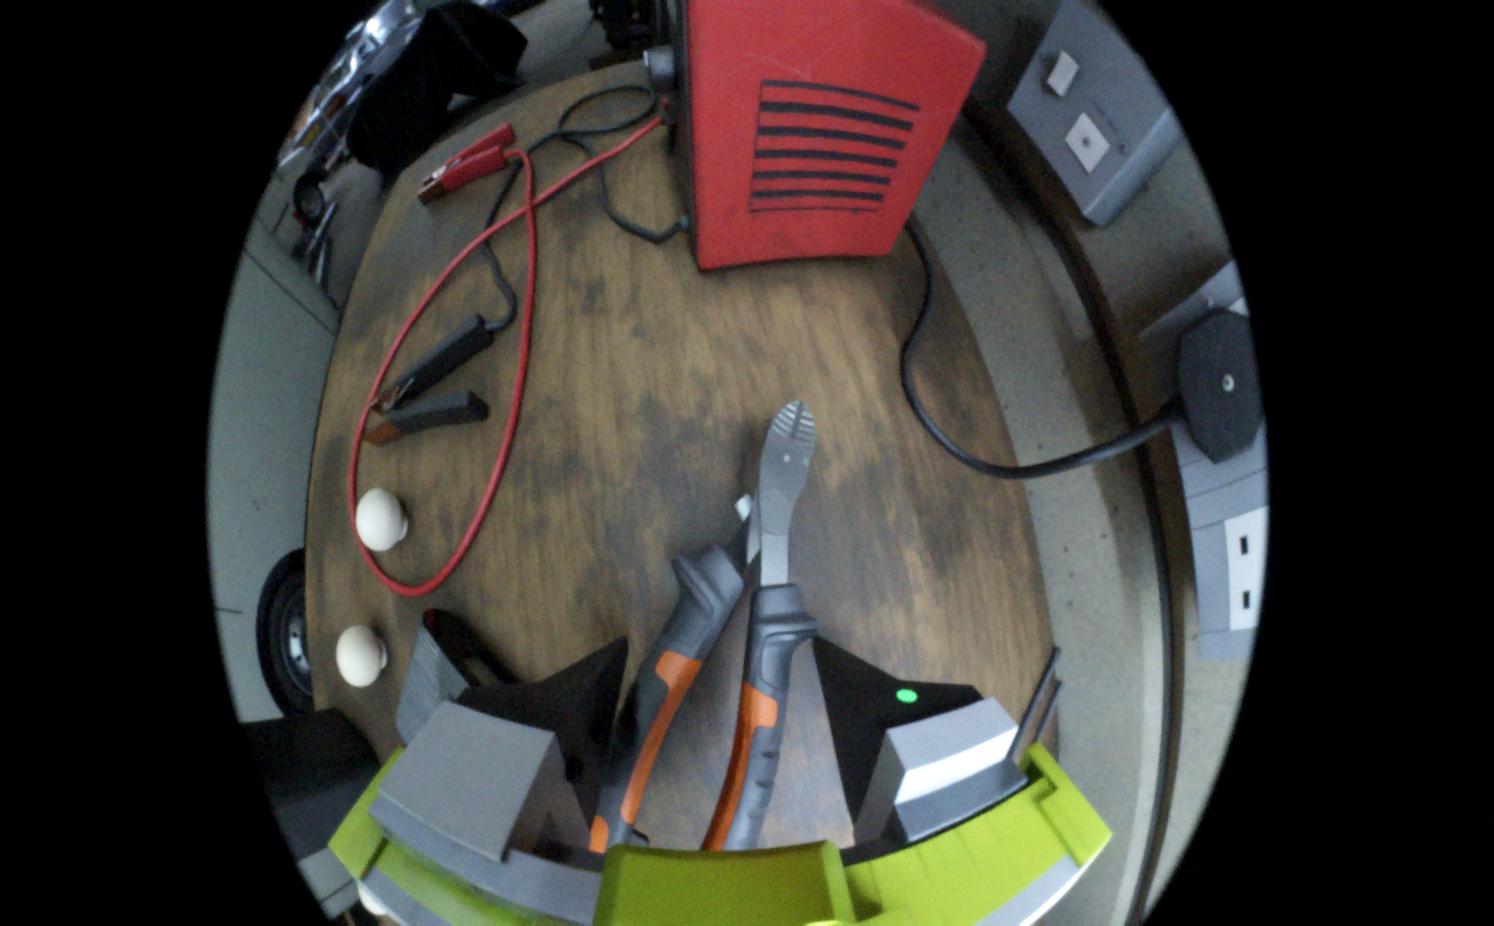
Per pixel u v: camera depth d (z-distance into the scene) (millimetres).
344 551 154
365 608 149
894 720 67
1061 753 162
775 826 150
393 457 174
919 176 155
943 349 221
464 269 211
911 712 68
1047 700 171
